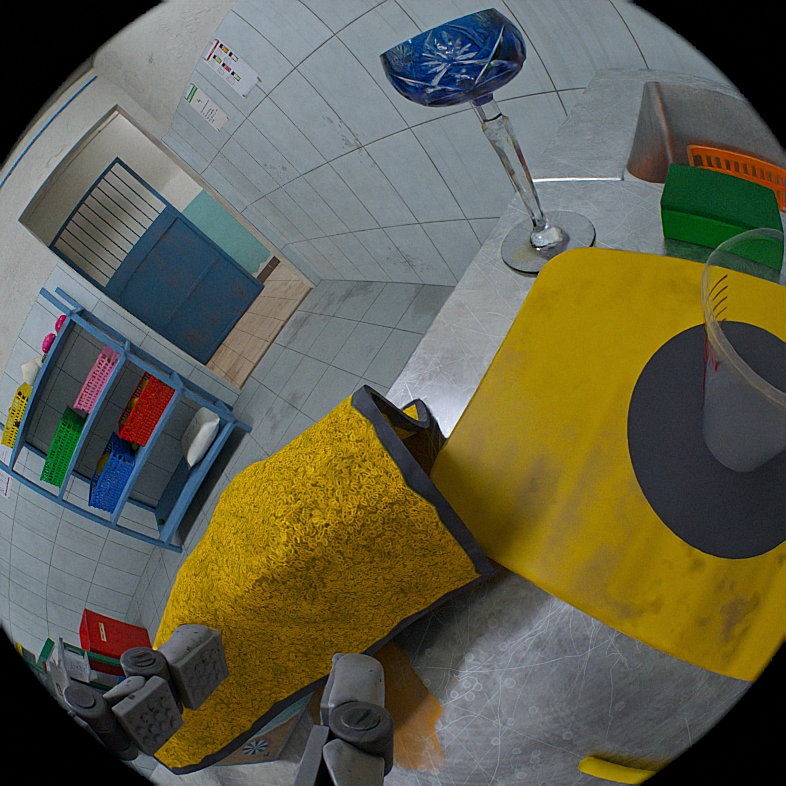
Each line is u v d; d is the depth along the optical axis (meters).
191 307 2.931
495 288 0.259
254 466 0.141
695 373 0.120
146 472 2.034
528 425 0.159
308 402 1.853
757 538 0.074
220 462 2.106
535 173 0.311
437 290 1.719
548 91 0.565
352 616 0.124
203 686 0.062
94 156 1.809
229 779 0.140
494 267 0.272
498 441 0.164
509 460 0.156
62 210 1.800
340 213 1.589
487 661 0.136
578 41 0.387
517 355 0.182
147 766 0.678
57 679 0.667
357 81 0.793
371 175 1.215
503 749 0.103
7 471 1.011
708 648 0.066
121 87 1.053
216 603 0.113
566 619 0.129
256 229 2.127
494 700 0.123
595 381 0.149
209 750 0.091
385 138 0.993
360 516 0.114
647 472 0.117
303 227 1.927
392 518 0.115
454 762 0.109
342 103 0.909
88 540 1.761
